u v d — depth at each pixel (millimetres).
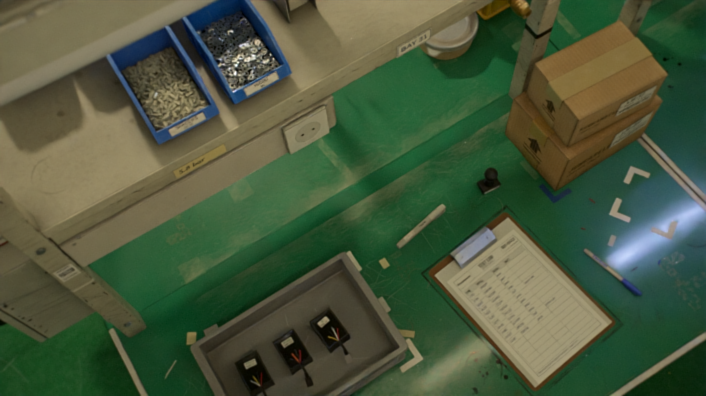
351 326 1596
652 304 1601
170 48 1270
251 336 1597
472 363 1564
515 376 1550
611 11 1906
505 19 1911
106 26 521
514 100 1643
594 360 1558
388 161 1763
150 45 1251
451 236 1679
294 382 1554
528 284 1623
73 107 1248
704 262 1634
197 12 1251
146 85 1239
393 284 1639
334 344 1544
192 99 1226
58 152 1215
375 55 1284
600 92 1512
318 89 1267
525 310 1600
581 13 1908
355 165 1762
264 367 1529
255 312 1557
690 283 1616
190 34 1271
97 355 2424
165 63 1252
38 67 518
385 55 1304
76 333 2456
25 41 496
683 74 1822
